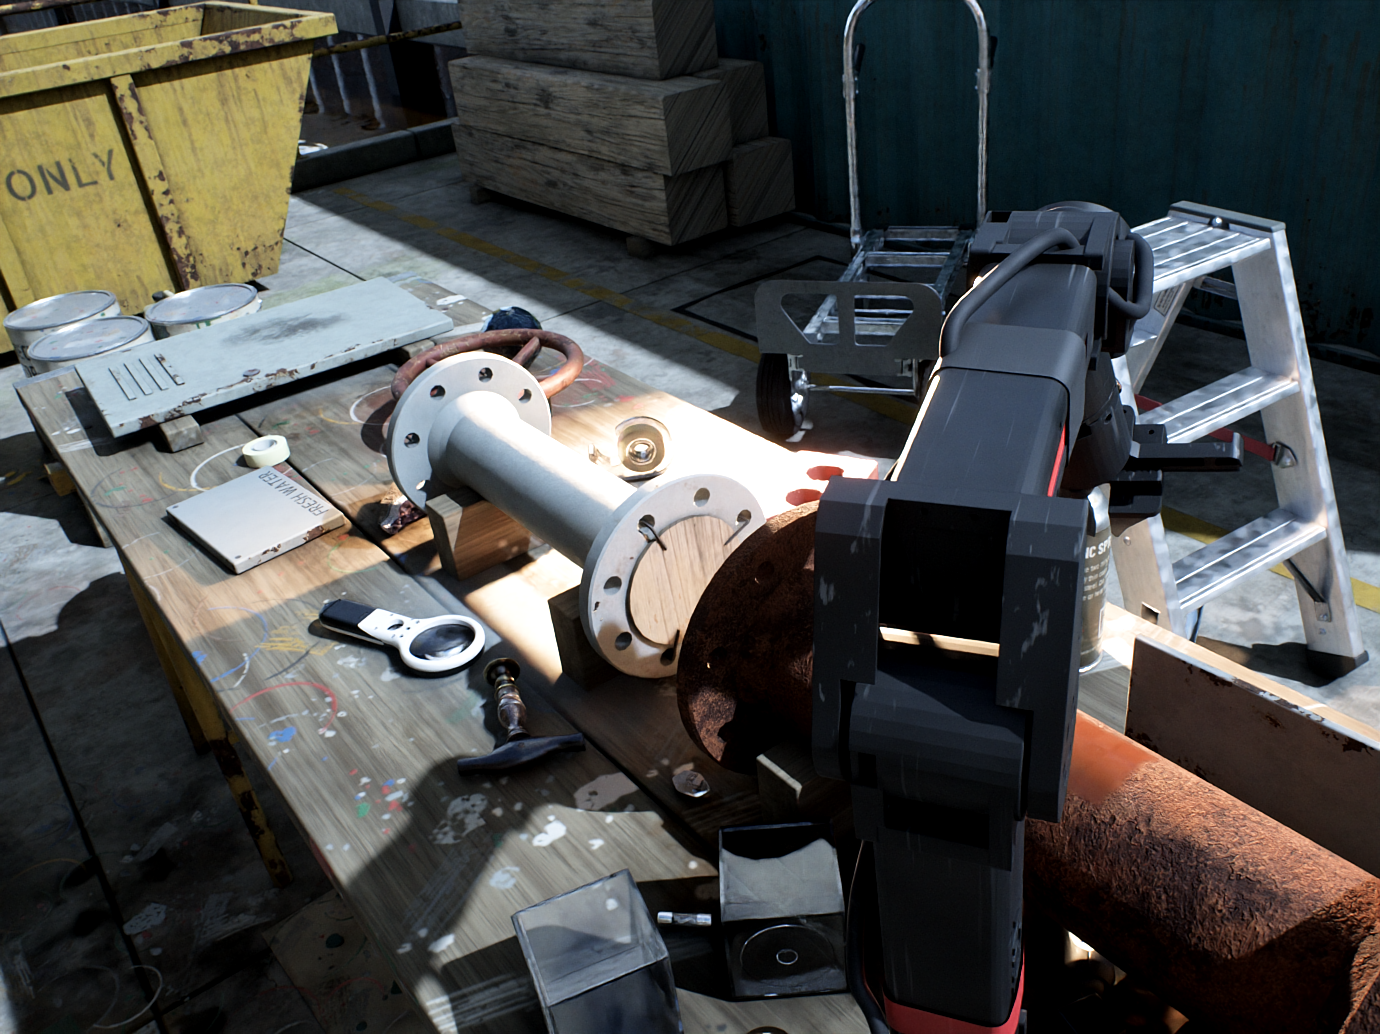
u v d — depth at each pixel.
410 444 1.219
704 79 4.202
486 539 1.211
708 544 0.976
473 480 1.175
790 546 0.808
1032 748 0.377
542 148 4.839
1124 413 0.684
